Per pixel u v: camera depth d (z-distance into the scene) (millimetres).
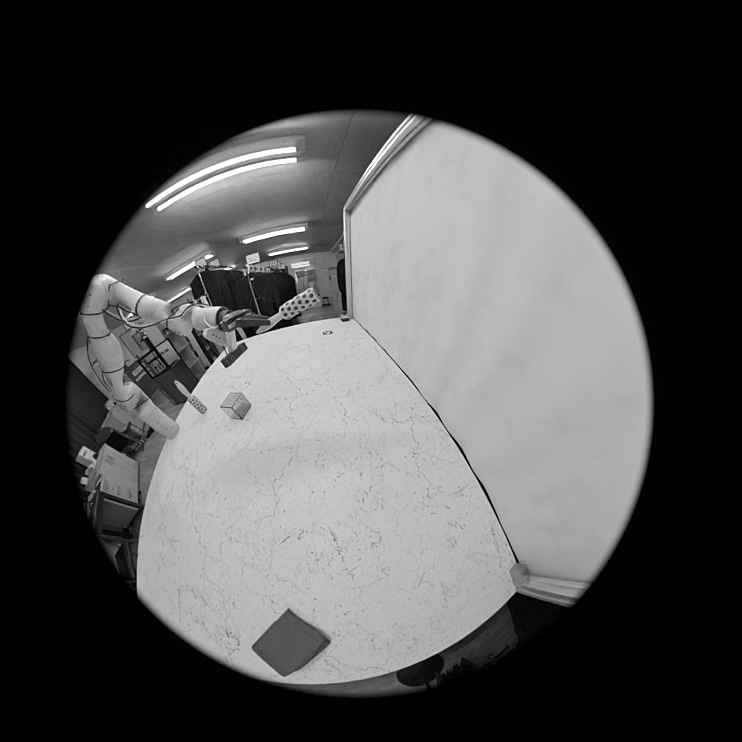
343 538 240
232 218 566
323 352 758
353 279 920
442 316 331
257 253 873
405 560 200
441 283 285
